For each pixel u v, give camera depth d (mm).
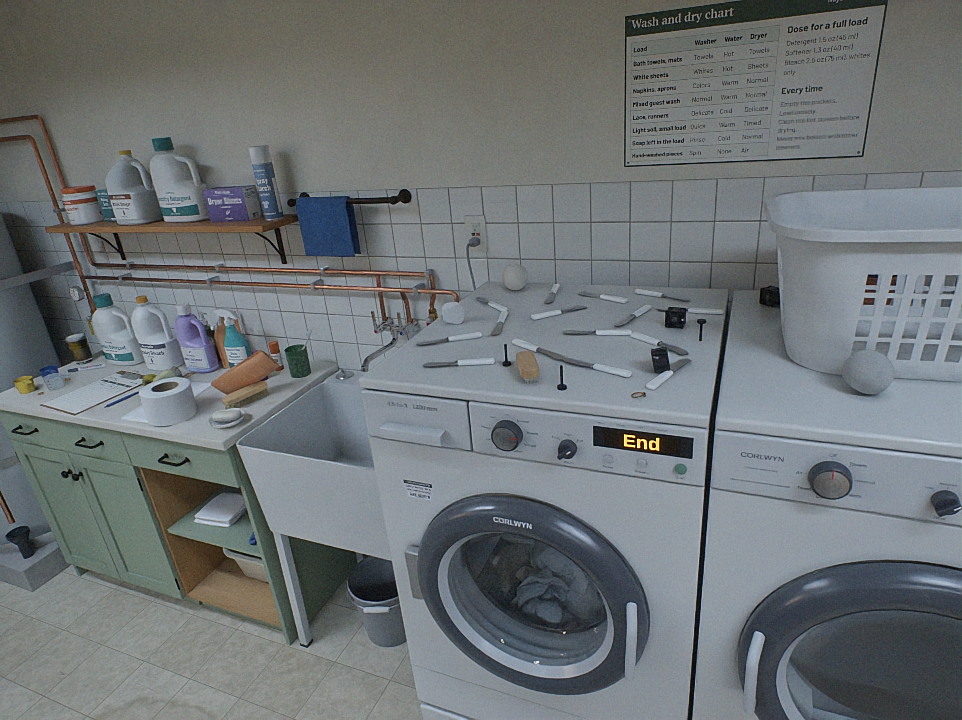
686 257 1679
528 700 1467
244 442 1903
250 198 2071
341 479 1734
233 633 2320
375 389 1260
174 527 2275
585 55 1573
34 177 2589
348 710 1980
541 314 1484
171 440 1941
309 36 1847
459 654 1493
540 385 1148
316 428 2215
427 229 1957
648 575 1169
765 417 972
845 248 964
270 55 1924
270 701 2036
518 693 1465
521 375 1148
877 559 977
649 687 1288
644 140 1598
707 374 1130
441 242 1956
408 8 1699
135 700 2085
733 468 1006
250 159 2116
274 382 2224
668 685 1264
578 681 1301
